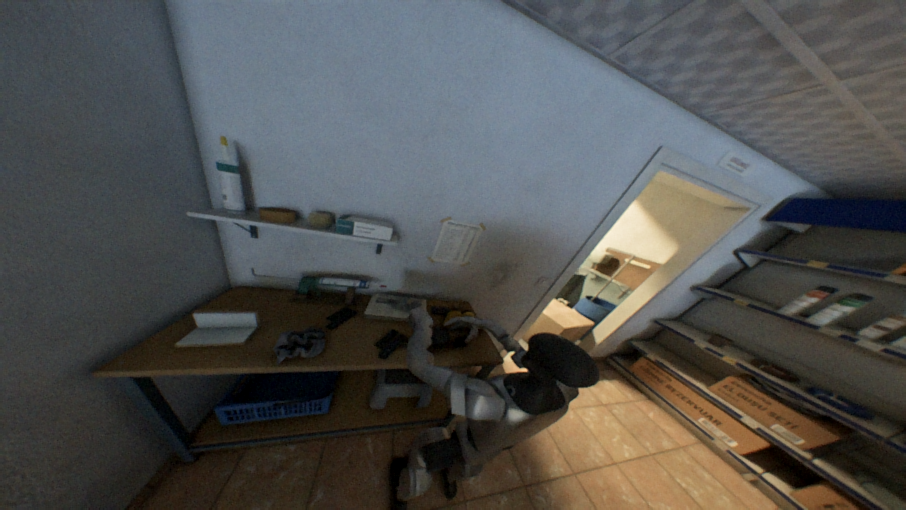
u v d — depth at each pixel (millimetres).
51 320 421
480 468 782
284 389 1044
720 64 620
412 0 548
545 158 851
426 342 575
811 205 1169
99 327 499
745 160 1041
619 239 2592
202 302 781
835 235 1316
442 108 692
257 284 933
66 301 435
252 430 865
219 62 547
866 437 1119
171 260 631
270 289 933
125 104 455
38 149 361
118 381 521
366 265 982
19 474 426
